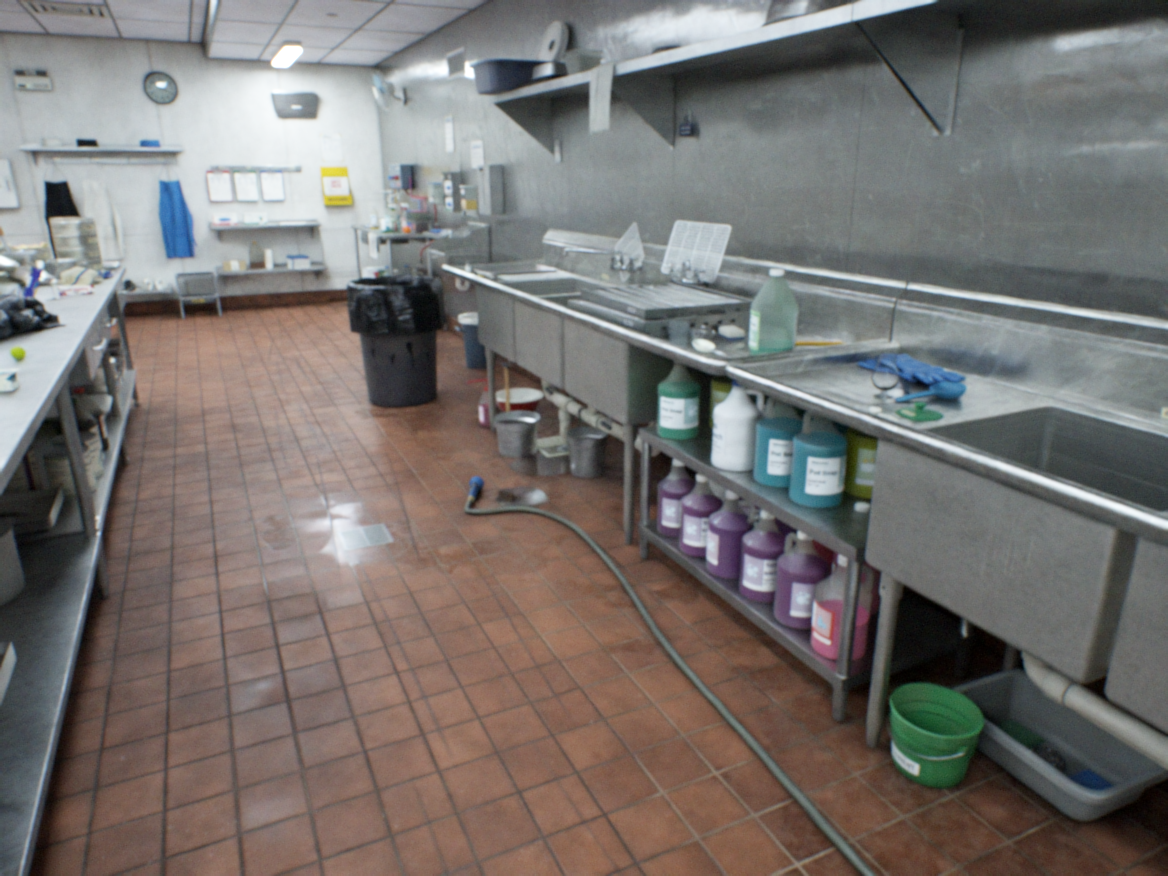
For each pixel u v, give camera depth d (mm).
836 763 2099
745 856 1817
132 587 3018
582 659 2552
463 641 2654
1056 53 2138
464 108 6518
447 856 1823
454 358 6686
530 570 3123
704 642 2640
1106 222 2082
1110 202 2066
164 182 8514
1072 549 1509
